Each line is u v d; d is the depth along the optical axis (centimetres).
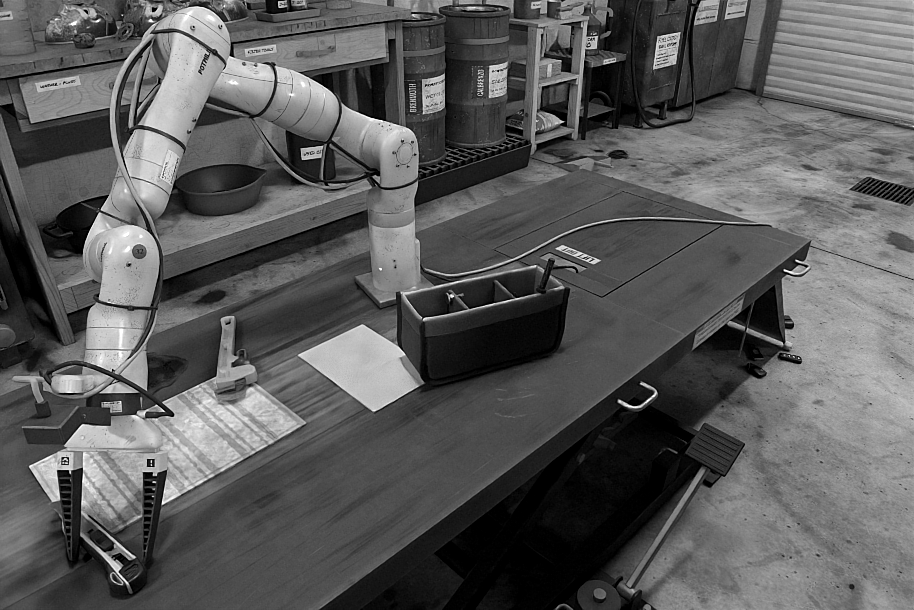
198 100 88.3
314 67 243.5
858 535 151.9
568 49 421.2
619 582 132.0
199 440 99.8
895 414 188.9
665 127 437.2
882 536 151.5
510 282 120.2
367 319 130.1
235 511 88.6
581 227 165.7
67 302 213.7
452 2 333.0
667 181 350.7
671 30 414.2
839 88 472.7
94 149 255.0
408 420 104.7
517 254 154.3
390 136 119.8
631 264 150.2
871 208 321.4
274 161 311.5
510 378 114.0
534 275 121.4
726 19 470.4
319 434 101.8
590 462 173.5
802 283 255.9
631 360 118.5
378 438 101.1
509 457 97.7
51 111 188.6
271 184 285.7
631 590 130.4
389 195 124.7
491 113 342.2
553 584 134.8
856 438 180.4
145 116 84.8
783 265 152.7
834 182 351.9
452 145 351.5
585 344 122.8
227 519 87.4
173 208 263.4
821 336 224.1
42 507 88.5
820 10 463.3
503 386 112.1
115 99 80.9
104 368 78.5
